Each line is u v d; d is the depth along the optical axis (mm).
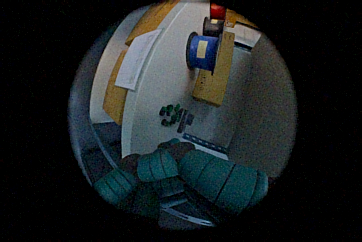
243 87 416
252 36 319
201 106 515
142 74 78
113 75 223
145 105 101
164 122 151
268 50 154
